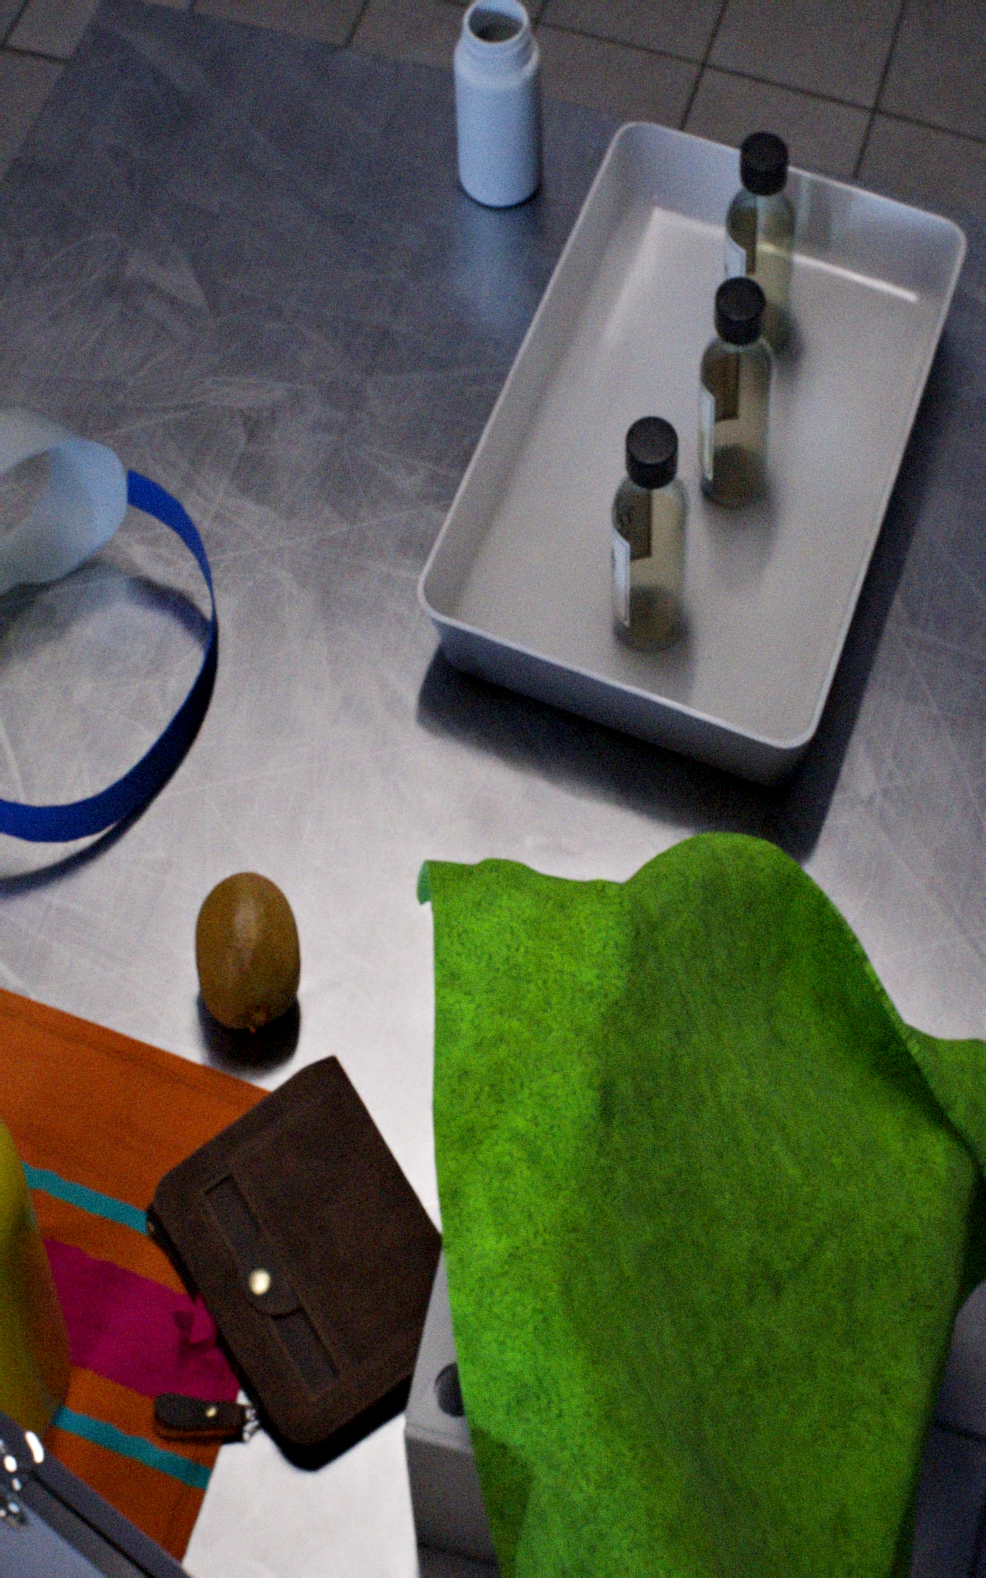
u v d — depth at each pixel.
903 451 1.246
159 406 1.334
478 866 0.985
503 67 1.344
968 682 1.224
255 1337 1.051
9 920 1.175
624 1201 0.939
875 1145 1.074
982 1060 1.104
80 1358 1.061
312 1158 1.090
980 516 1.277
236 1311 1.058
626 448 1.168
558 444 1.304
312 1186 1.084
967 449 1.299
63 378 1.347
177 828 1.197
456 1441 0.956
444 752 1.214
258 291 1.374
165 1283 1.078
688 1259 0.969
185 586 1.271
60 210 1.414
